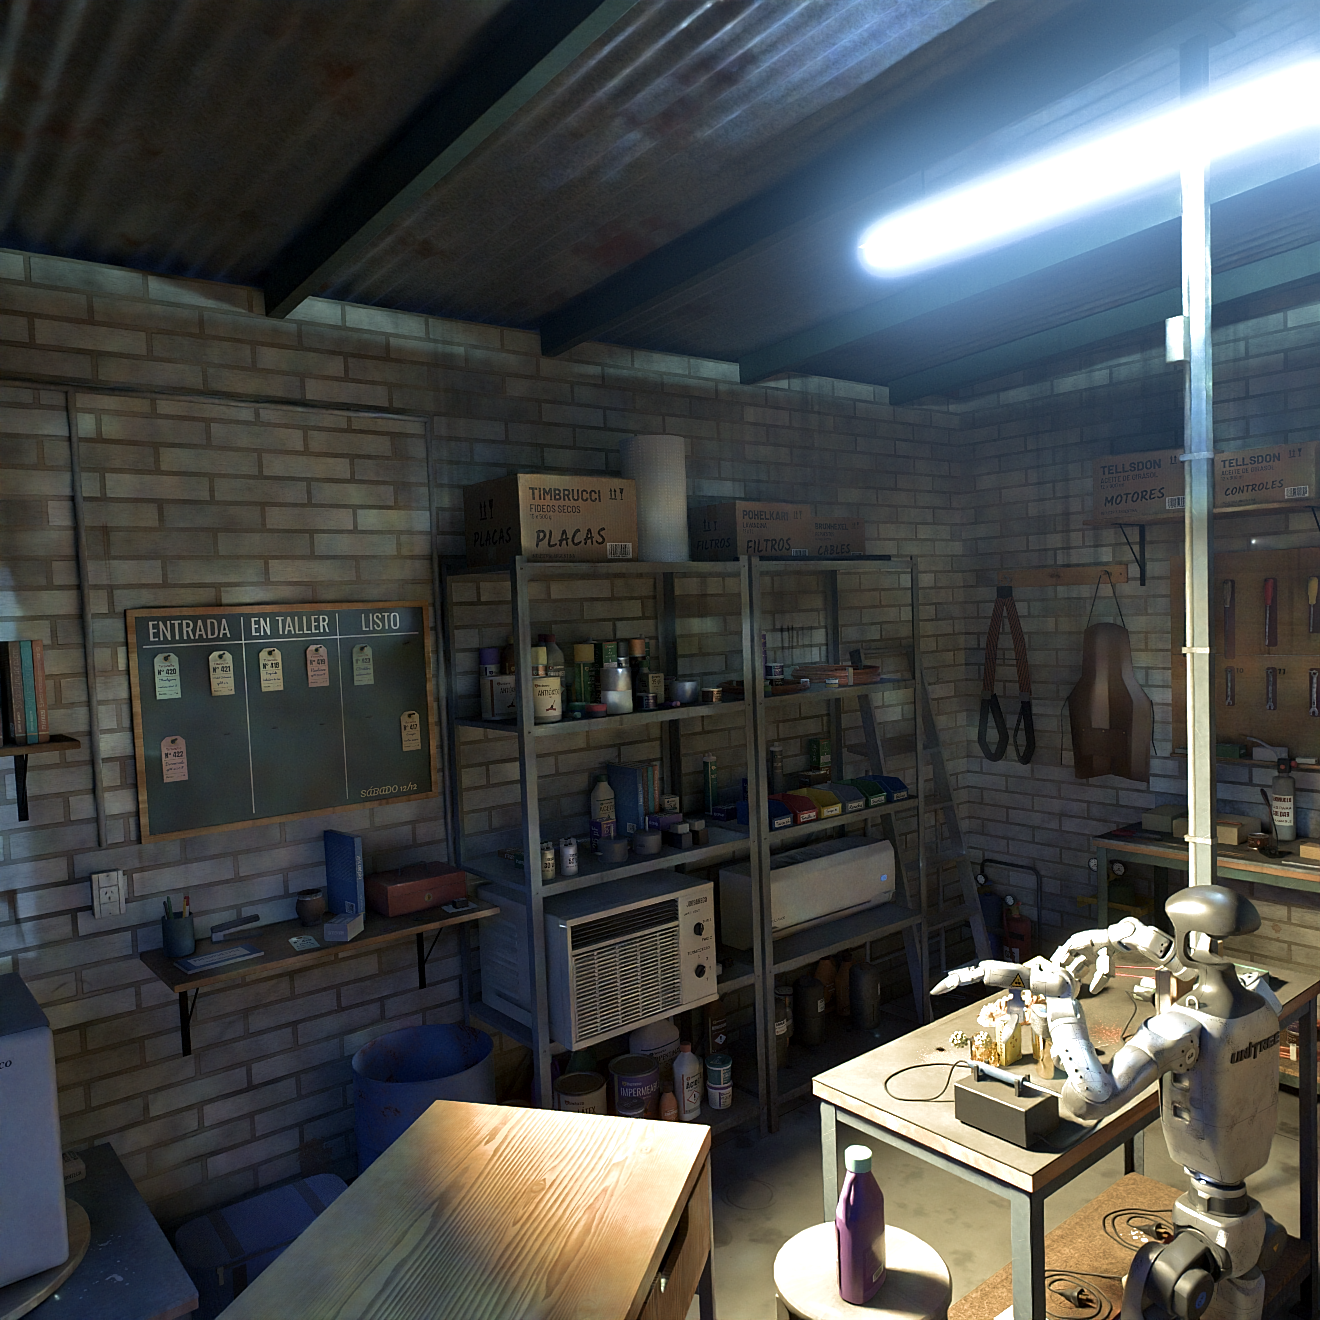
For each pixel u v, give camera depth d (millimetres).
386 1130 2855
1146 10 1914
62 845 2654
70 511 2652
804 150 2477
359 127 2220
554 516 3079
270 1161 3001
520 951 3168
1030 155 2603
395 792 3207
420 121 2206
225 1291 2615
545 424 3541
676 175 2529
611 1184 1559
